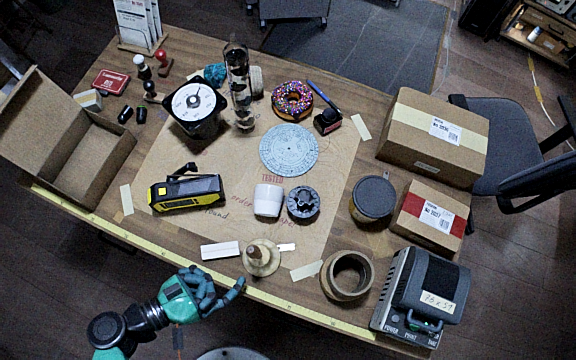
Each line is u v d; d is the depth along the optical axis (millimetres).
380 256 748
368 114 867
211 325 1443
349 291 717
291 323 767
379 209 696
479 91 2013
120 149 730
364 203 697
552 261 1677
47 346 1318
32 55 1839
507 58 2149
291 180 789
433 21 2187
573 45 2030
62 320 1369
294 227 753
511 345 1509
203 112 708
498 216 1738
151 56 865
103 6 2009
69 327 1363
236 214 751
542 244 1706
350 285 721
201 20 2011
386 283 700
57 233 1501
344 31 2069
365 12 2148
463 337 1513
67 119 705
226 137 811
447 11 2241
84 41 1899
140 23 807
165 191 670
